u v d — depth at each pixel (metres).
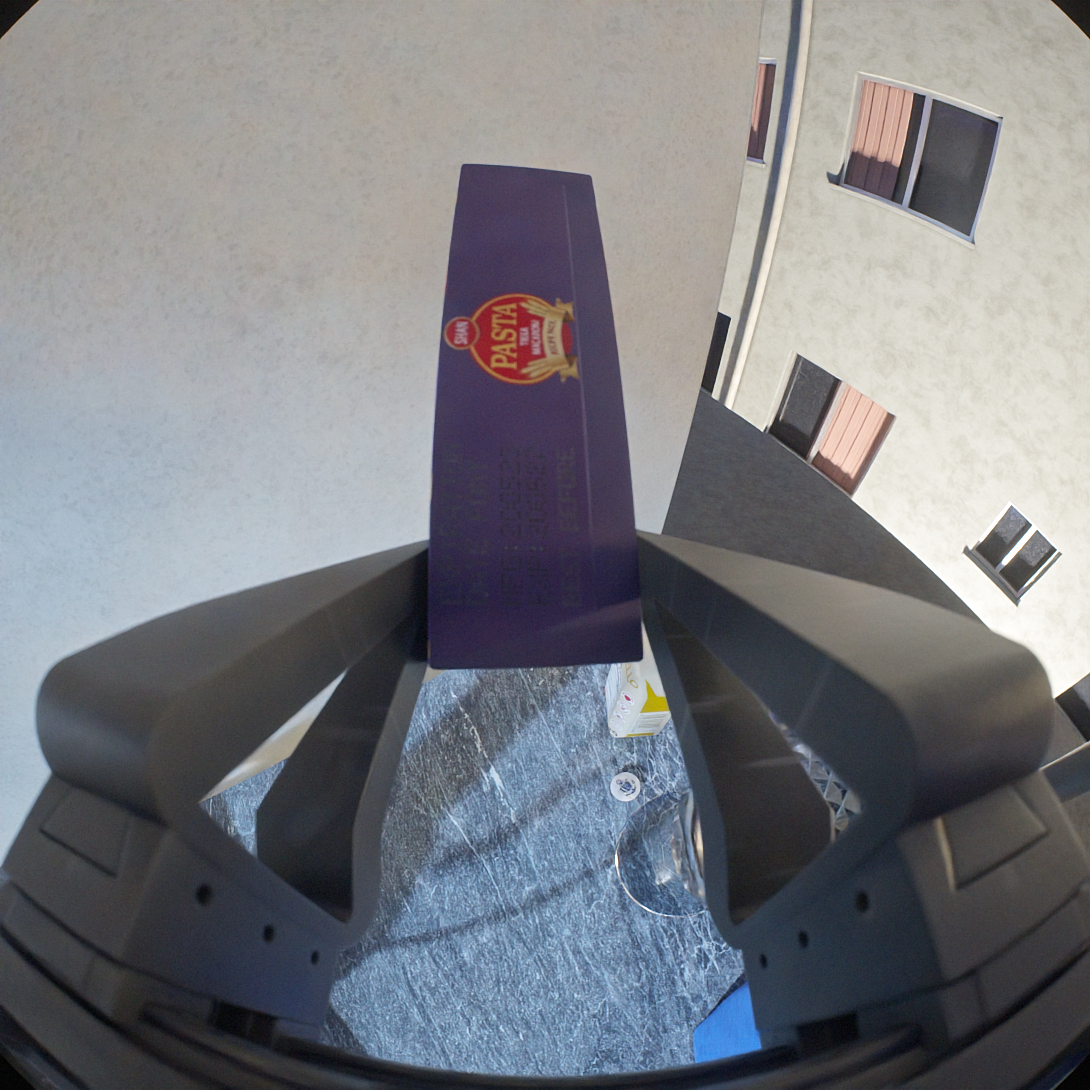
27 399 0.145
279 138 0.154
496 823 0.268
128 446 0.210
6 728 0.221
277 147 0.157
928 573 1.441
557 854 0.255
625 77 0.215
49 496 0.185
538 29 0.167
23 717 0.233
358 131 0.175
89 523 0.215
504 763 0.295
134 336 0.176
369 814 0.057
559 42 0.179
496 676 0.338
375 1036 0.165
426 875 0.243
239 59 0.108
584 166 0.259
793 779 0.055
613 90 0.220
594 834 0.263
